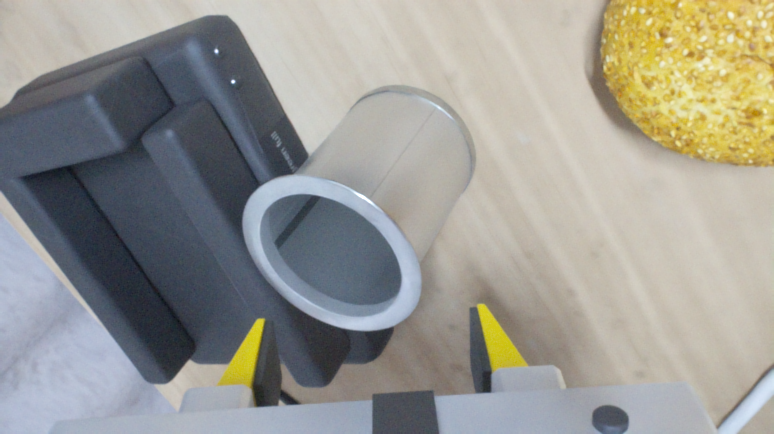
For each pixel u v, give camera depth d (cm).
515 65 25.5
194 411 15.7
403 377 38.2
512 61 25.4
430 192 25.0
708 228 26.1
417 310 34.8
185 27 28.2
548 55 24.8
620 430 13.0
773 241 25.4
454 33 25.7
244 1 28.5
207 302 35.9
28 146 28.8
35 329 46.3
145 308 36.2
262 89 29.4
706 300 27.9
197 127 27.1
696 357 29.7
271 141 29.4
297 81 29.7
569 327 31.5
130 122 27.0
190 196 27.6
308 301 26.2
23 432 44.9
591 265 29.1
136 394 50.3
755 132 19.8
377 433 13.1
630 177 26.2
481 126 27.4
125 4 31.0
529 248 29.9
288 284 26.2
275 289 26.6
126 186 33.2
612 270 28.9
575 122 25.8
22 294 45.6
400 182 24.1
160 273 36.1
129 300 35.5
